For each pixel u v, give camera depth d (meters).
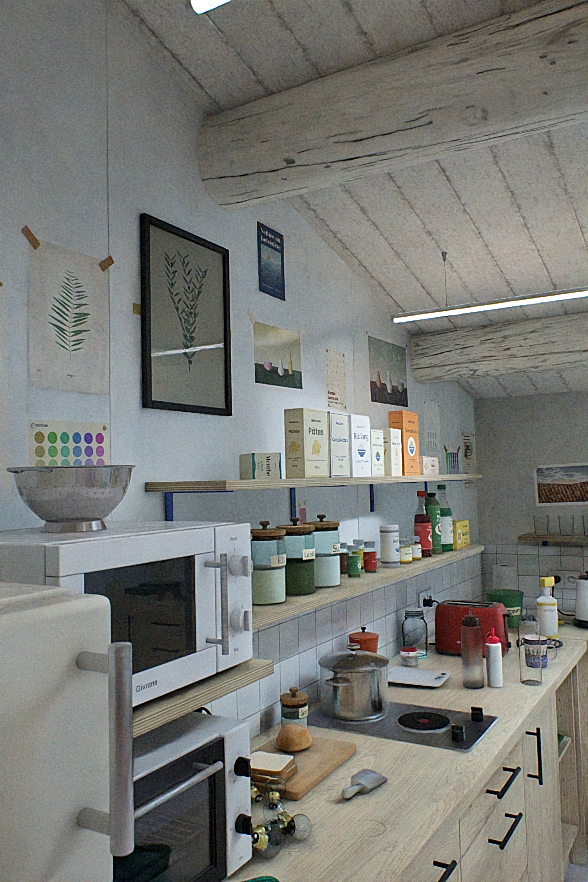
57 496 1.165
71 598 0.725
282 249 2.251
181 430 1.786
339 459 2.099
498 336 2.950
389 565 2.445
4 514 1.336
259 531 1.786
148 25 1.673
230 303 1.996
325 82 1.728
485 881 1.812
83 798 0.699
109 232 1.608
